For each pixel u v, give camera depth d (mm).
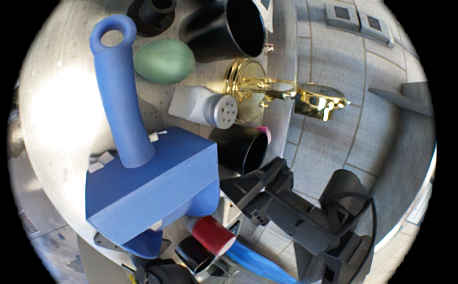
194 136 159
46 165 55
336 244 81
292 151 478
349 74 242
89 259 369
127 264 177
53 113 58
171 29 136
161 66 111
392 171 143
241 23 160
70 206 86
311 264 383
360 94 236
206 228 284
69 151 87
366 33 111
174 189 116
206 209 252
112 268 475
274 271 622
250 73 267
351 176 119
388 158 181
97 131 116
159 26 117
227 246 269
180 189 122
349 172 124
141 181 94
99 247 123
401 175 93
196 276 582
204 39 131
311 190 453
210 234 271
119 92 77
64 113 72
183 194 127
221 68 237
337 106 152
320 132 380
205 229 282
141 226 95
